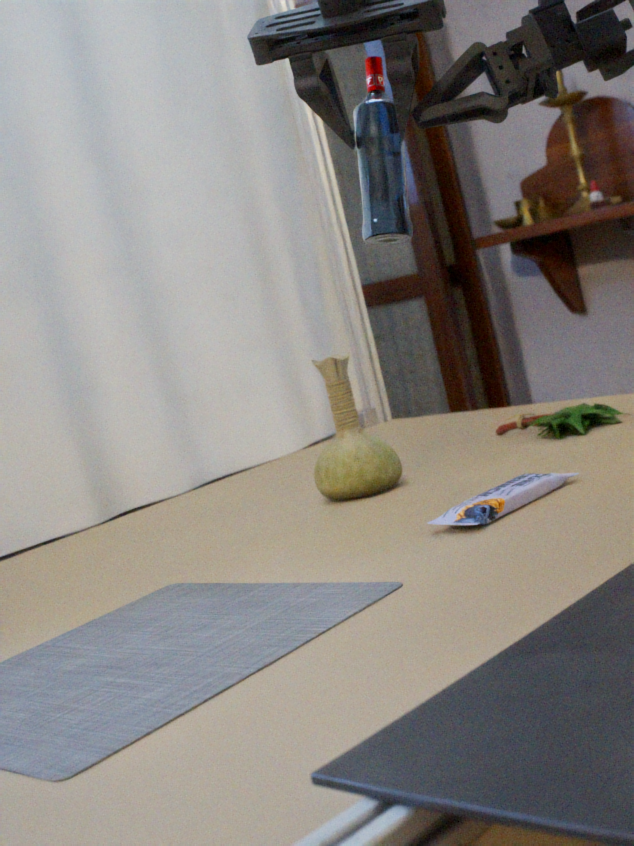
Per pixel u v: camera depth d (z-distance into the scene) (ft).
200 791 1.863
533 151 7.877
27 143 4.876
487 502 3.288
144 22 5.286
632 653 1.694
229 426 5.505
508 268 8.286
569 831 1.235
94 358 5.048
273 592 3.049
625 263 7.597
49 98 4.928
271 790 1.805
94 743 2.191
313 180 5.896
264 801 1.768
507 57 2.783
